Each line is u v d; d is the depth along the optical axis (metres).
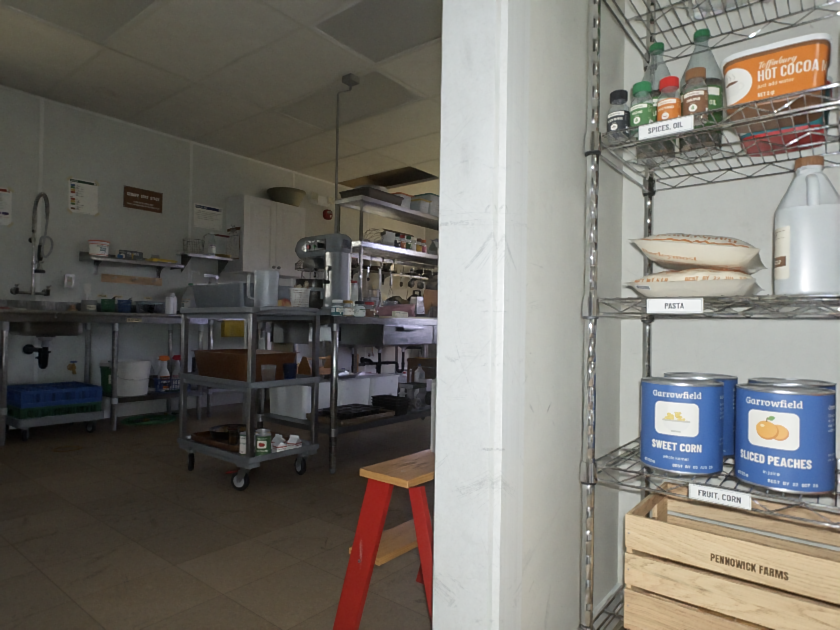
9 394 3.734
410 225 7.712
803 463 0.925
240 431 2.938
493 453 0.979
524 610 1.079
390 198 3.649
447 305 1.032
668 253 1.104
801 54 0.934
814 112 1.001
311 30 3.154
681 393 1.043
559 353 1.206
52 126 4.212
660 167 1.349
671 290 1.095
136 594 1.612
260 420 3.369
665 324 1.466
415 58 3.471
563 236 1.219
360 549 1.382
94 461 3.127
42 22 3.118
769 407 0.952
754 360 1.334
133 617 1.486
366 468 1.376
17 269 4.039
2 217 3.964
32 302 4.073
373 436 3.963
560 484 1.215
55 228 4.232
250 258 5.269
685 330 1.434
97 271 4.454
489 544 0.970
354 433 4.061
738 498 0.948
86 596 1.595
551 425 1.175
